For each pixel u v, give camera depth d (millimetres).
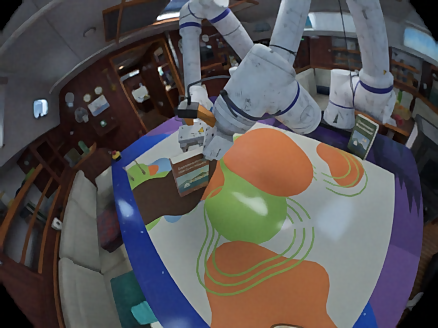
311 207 371
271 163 564
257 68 190
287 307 185
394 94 211
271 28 1904
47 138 855
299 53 2068
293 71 182
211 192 539
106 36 779
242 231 390
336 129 578
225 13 407
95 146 1599
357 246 216
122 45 1312
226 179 568
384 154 362
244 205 458
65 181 945
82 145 1316
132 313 369
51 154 859
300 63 2321
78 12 254
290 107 234
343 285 162
